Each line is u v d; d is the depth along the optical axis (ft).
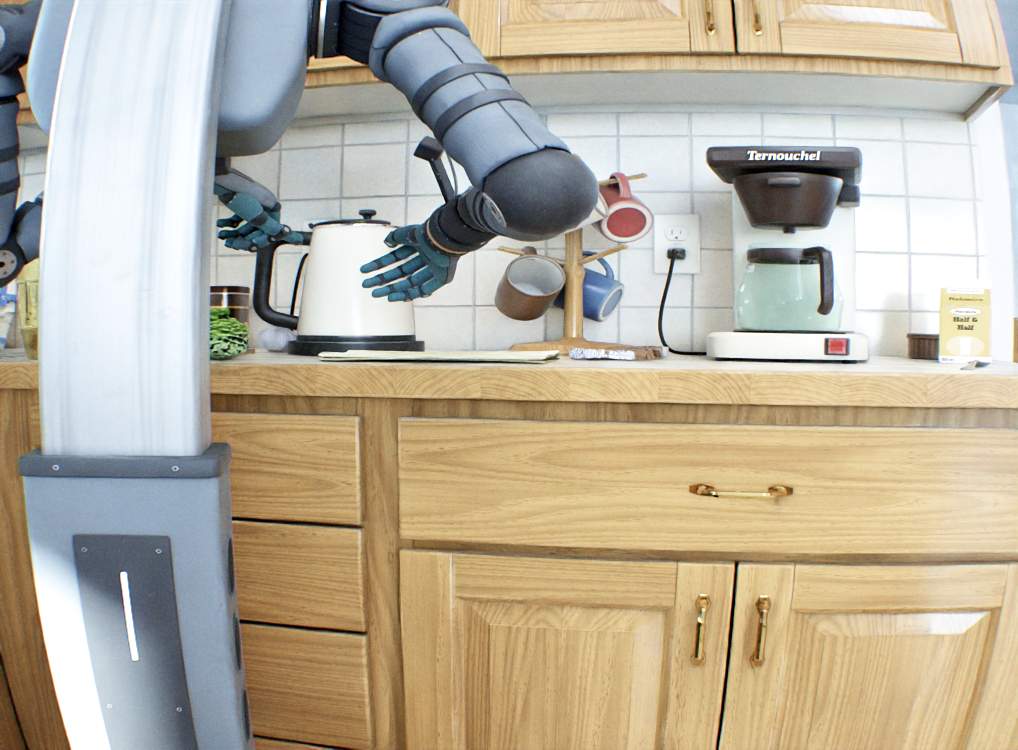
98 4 2.097
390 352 4.071
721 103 5.145
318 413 3.698
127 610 2.186
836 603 3.323
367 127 5.560
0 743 3.967
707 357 4.582
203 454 2.262
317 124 5.602
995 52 3.899
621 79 4.682
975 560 3.279
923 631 3.280
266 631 3.744
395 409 3.639
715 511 3.381
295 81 2.534
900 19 3.999
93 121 2.130
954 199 4.974
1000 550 3.194
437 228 3.407
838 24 4.041
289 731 3.770
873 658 3.314
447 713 3.629
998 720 3.222
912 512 3.249
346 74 4.561
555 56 4.346
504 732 3.599
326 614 3.687
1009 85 3.975
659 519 3.419
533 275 4.883
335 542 3.653
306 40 2.569
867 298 5.117
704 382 3.290
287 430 3.653
